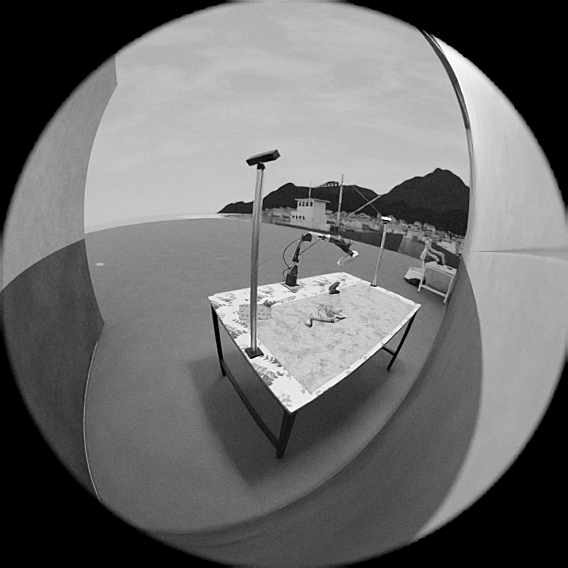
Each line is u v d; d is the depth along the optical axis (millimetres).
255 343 701
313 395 544
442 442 90
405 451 172
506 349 72
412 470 92
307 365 680
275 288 1393
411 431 244
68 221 738
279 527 122
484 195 403
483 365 116
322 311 1087
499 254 178
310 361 702
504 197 133
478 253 499
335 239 1328
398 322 1025
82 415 434
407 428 298
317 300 1251
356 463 476
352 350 776
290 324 951
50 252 492
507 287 116
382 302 1301
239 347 751
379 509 54
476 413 68
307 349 773
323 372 647
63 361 500
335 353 755
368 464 305
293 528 97
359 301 1288
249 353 703
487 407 56
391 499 61
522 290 68
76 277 988
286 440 631
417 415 309
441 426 127
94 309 1375
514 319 75
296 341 821
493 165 170
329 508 141
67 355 587
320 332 901
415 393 681
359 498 118
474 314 292
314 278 1693
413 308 1231
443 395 219
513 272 100
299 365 677
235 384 1123
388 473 141
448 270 3384
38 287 331
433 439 118
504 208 142
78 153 510
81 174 749
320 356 734
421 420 241
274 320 973
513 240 105
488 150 179
